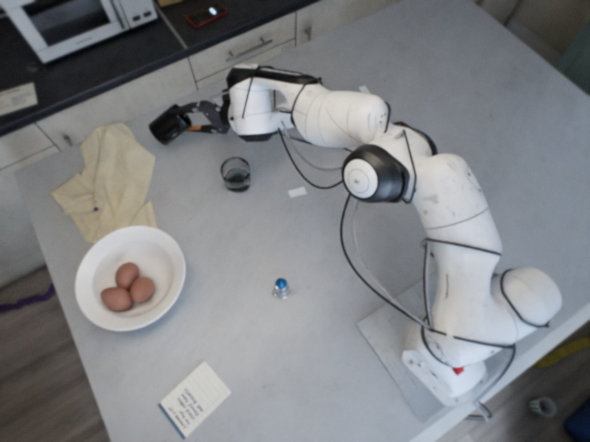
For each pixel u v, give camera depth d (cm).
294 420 92.1
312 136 77.1
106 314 96.2
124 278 99.7
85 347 99.1
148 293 98.8
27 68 139.5
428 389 94.2
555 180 120.7
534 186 119.8
